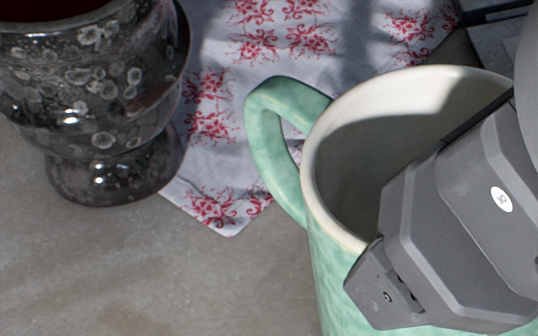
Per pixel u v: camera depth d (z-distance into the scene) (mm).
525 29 374
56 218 612
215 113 648
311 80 661
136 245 604
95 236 606
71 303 586
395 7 690
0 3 575
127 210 615
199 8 688
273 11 687
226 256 601
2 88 555
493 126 388
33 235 607
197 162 629
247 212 614
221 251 602
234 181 624
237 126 643
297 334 578
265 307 586
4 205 616
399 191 423
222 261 599
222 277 594
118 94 556
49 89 548
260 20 684
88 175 604
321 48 673
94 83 549
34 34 519
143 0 534
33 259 599
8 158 632
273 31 679
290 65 666
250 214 613
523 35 374
